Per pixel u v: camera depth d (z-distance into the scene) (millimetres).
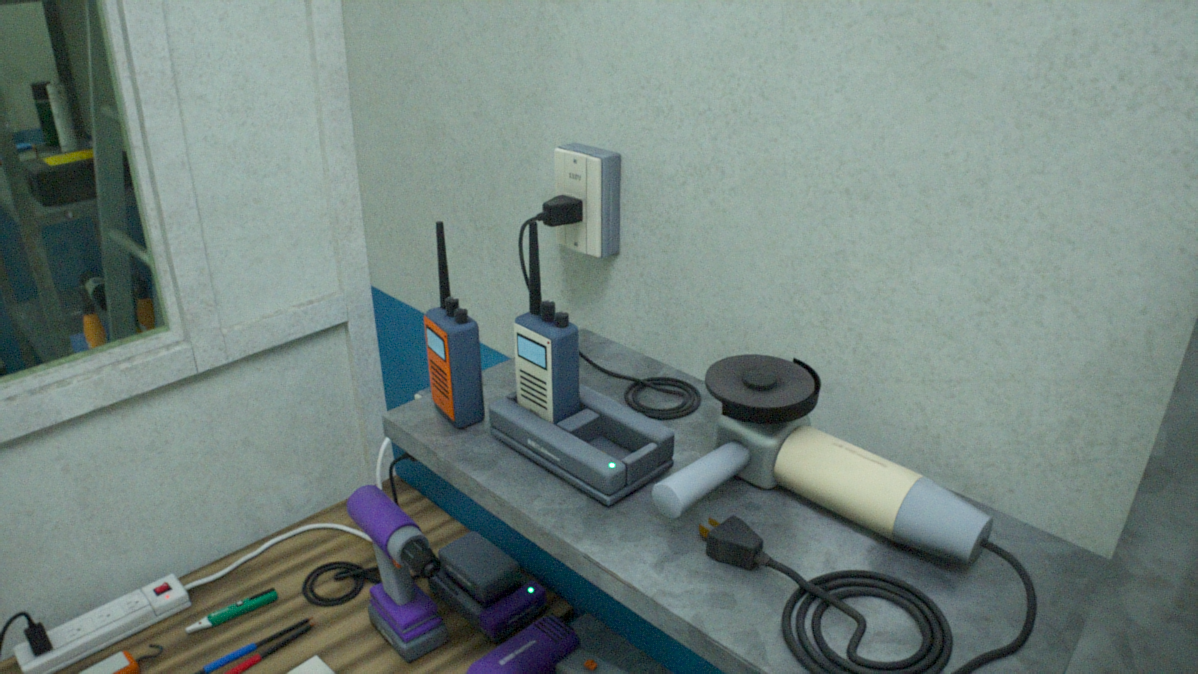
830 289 808
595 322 1071
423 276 1334
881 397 805
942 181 693
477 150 1132
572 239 996
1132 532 248
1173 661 250
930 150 692
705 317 936
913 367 769
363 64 1270
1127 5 551
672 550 706
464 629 1271
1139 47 554
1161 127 560
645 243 965
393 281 1410
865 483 703
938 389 757
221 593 1320
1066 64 593
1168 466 235
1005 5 610
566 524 737
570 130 993
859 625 612
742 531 687
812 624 621
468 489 811
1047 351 673
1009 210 660
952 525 658
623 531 729
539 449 801
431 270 1311
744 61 794
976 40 634
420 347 1414
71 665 1166
